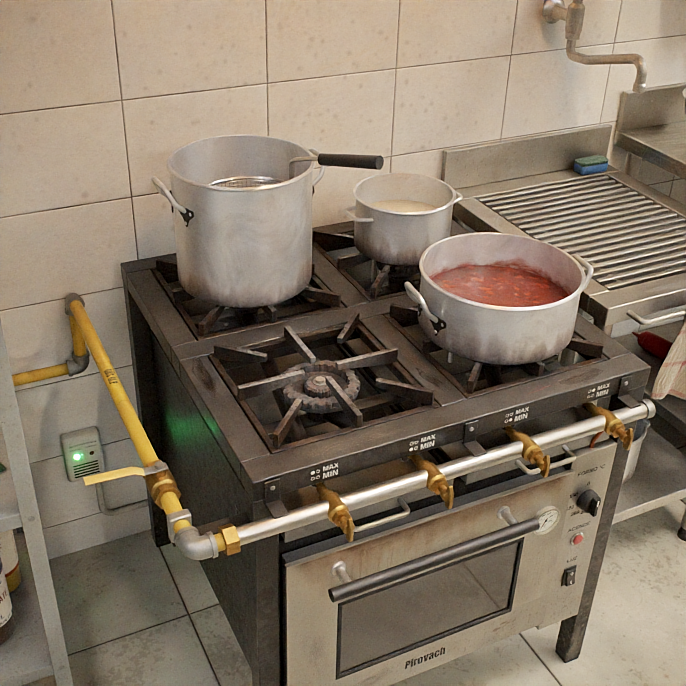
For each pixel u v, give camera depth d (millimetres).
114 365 2062
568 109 2273
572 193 2213
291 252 1695
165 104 1818
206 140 1781
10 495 1622
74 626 2082
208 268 1680
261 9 1810
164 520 2257
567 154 2317
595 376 1598
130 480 2241
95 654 2019
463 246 1750
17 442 1508
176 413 1922
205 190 1598
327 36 1898
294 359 1893
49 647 1762
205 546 1299
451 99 2108
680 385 1893
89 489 2200
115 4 1685
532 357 1571
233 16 1792
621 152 2423
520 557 1709
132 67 1755
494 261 1777
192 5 1747
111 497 2241
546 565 1764
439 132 2138
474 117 2161
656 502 2197
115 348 2041
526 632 2100
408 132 2100
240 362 1658
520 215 2099
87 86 1735
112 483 2222
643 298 1785
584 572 1866
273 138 1794
